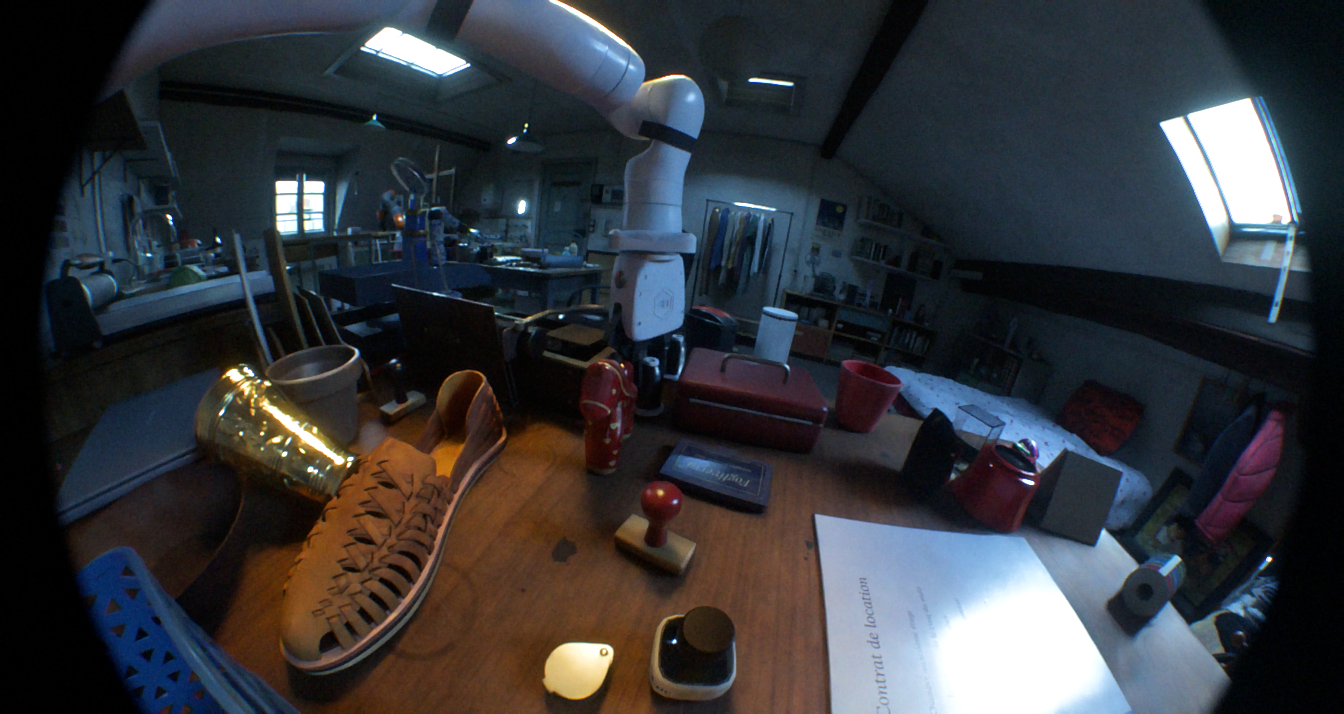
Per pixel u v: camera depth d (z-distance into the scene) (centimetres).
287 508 14.6
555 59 17.2
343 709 5.8
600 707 11.5
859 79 143.2
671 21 132.2
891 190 273.9
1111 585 12.4
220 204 111.9
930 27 75.6
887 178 257.2
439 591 15.3
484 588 16.8
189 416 12.9
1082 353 150.0
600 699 11.9
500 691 10.8
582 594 18.5
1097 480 20.0
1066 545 20.1
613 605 18.1
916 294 314.8
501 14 13.1
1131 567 12.8
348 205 274.5
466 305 31.7
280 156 170.5
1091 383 131.4
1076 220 93.6
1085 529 19.7
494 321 31.2
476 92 219.2
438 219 149.2
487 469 28.0
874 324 308.4
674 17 127.8
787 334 249.4
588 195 383.3
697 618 12.6
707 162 334.8
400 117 239.5
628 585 19.9
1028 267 169.2
